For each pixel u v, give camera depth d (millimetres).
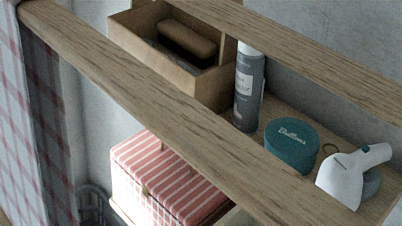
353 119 793
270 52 316
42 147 480
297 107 882
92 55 283
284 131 753
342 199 637
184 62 982
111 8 1289
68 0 1451
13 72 383
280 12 847
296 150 716
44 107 440
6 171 509
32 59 429
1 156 506
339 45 772
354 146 799
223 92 836
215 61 992
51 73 402
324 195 197
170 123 232
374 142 774
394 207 779
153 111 240
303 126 768
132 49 899
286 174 206
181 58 995
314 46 310
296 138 740
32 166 418
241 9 353
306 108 866
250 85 760
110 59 280
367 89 270
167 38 1018
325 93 823
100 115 1538
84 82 1559
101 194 1675
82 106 1628
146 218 1050
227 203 1012
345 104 797
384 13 693
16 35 351
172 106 244
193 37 985
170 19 1052
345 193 633
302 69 299
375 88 271
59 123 422
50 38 307
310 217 186
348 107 794
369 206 684
